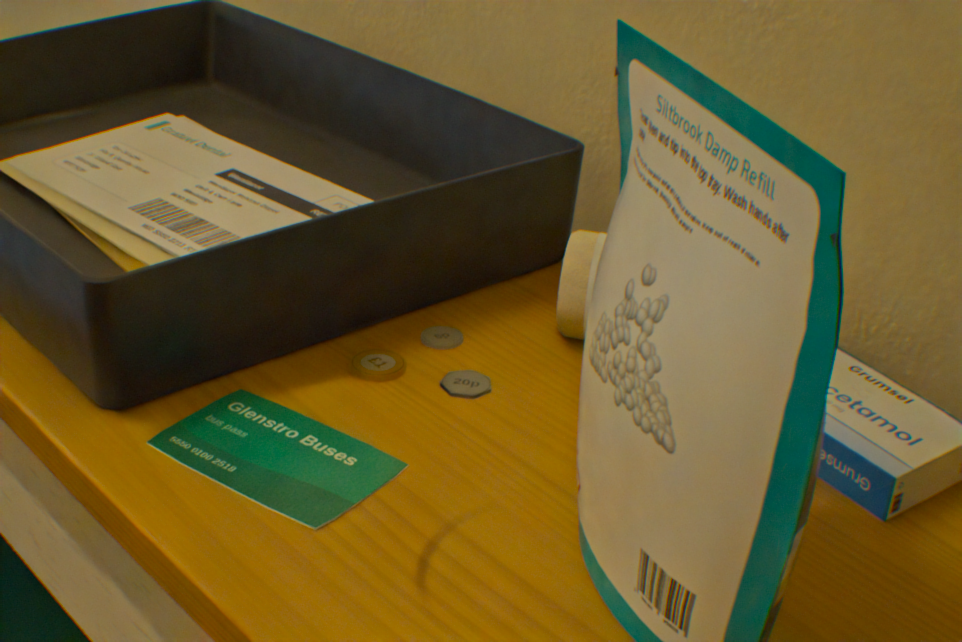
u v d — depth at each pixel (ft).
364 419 1.751
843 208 1.878
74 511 1.876
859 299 1.907
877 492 1.569
